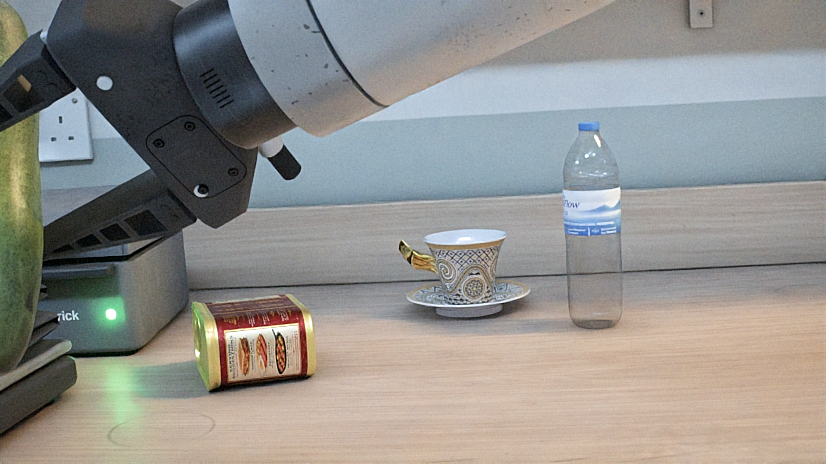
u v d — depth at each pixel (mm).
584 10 349
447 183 1156
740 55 1100
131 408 749
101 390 800
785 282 1019
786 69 1096
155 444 669
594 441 625
